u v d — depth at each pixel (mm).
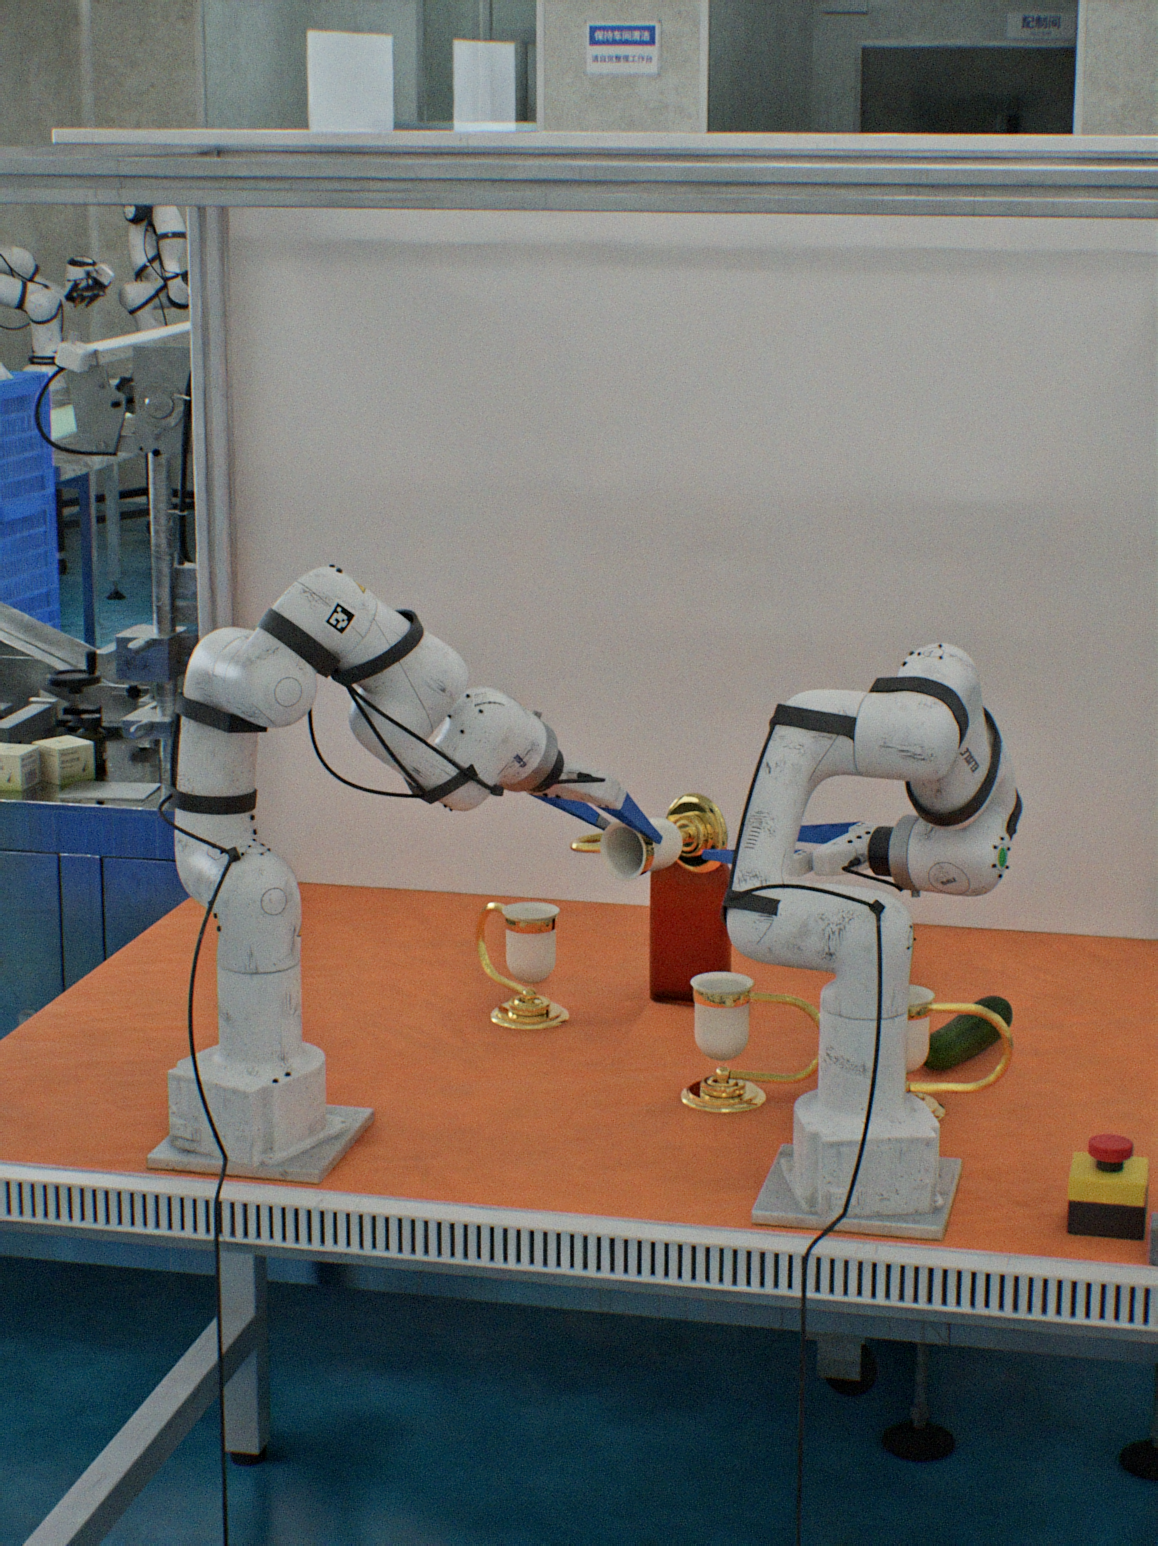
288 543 3567
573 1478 3789
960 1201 2624
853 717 2635
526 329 3435
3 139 11504
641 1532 3648
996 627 3389
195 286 3476
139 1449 3387
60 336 10800
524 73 16357
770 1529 3656
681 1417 3963
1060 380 3306
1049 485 3336
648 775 3529
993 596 3381
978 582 3381
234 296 3509
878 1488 3764
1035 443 3329
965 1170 2700
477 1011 3159
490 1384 4062
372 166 2415
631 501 3454
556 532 3485
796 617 3441
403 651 2678
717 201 2355
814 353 3363
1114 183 2280
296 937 2696
